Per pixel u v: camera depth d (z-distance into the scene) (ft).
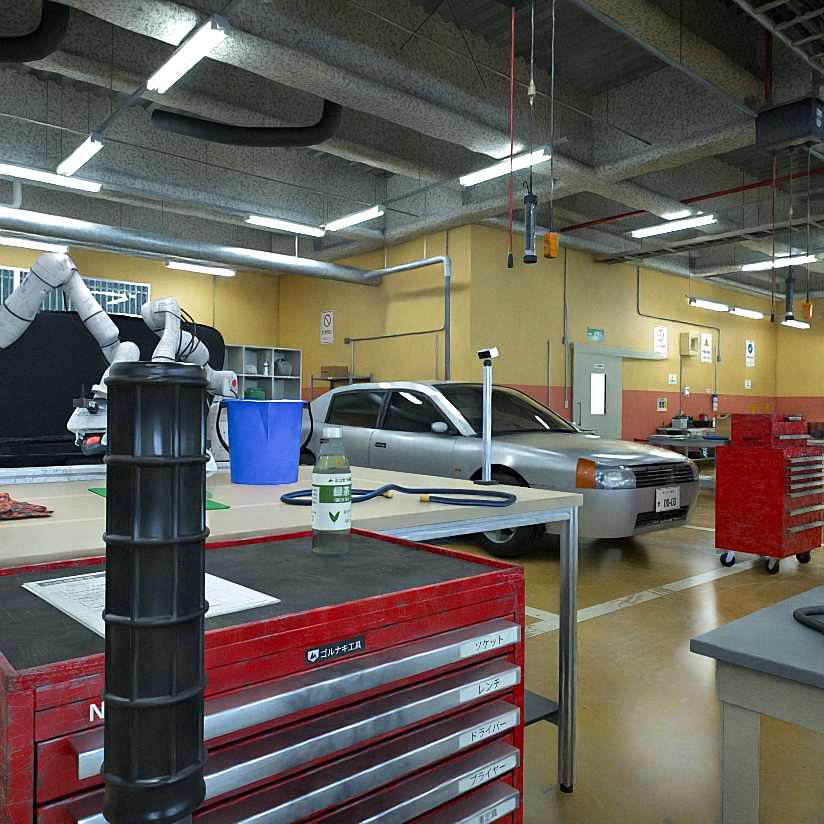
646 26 18.253
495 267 34.259
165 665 1.000
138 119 28.530
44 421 13.790
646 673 9.619
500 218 33.195
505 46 23.398
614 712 8.361
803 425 16.699
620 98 26.115
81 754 2.004
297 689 2.472
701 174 32.632
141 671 0.991
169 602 1.003
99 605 2.760
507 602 3.347
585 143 26.796
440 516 5.495
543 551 17.914
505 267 34.731
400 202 35.883
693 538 19.983
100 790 2.144
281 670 2.550
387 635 2.871
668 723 8.080
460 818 3.017
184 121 24.256
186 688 1.022
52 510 5.265
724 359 49.774
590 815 6.223
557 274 37.409
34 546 3.909
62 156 26.717
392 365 37.561
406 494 6.484
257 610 2.751
